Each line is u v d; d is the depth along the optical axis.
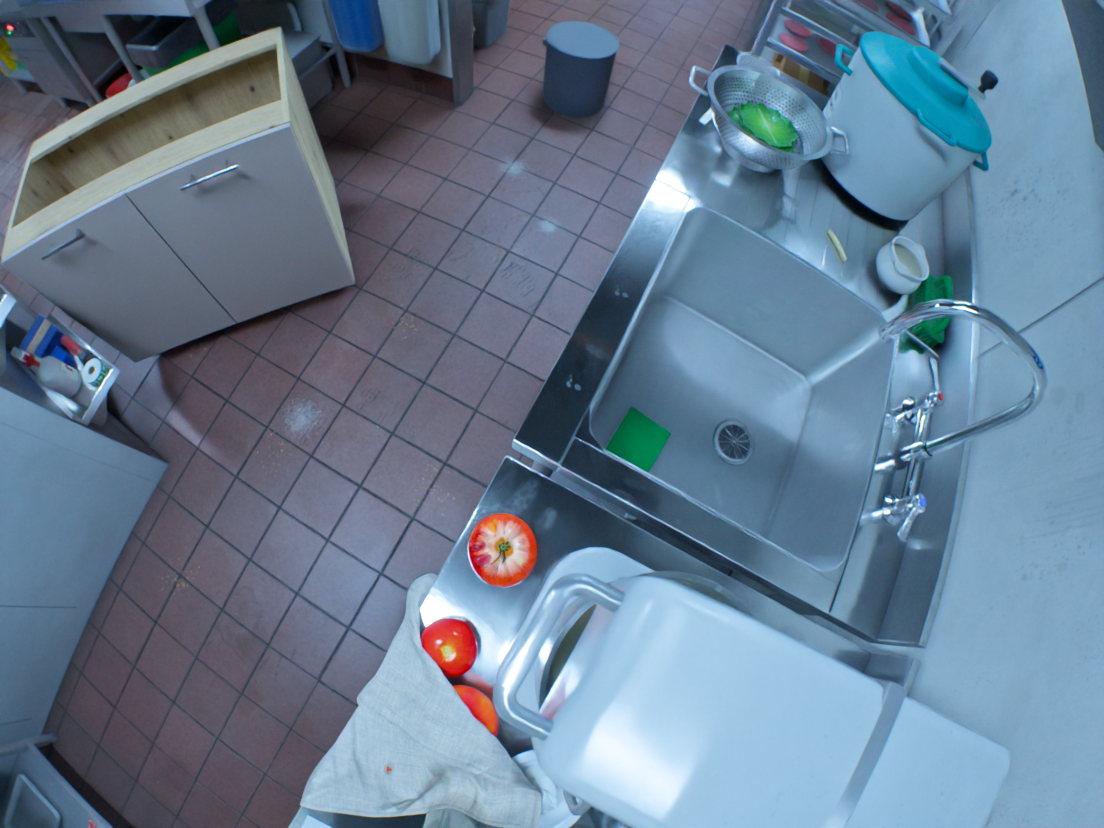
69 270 1.115
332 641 1.486
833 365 0.966
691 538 0.684
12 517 1.030
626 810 0.226
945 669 0.472
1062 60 0.421
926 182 0.700
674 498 0.700
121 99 1.110
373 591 1.530
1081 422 0.377
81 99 2.045
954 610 0.510
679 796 0.219
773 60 1.872
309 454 1.656
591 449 0.722
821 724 0.225
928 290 0.760
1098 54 0.243
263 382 1.726
